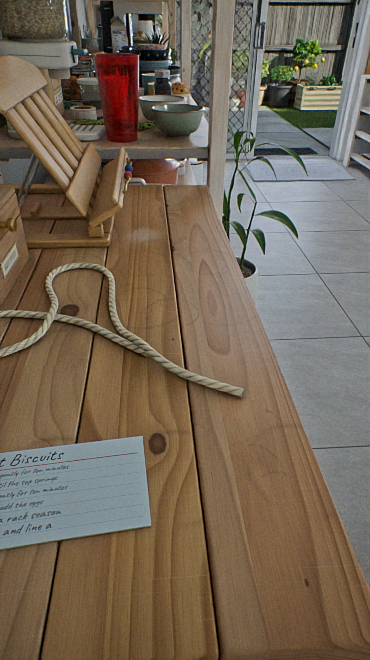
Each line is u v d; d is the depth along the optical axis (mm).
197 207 799
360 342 1931
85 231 699
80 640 238
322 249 2734
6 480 316
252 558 274
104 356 437
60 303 519
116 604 252
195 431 359
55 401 384
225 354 442
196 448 345
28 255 613
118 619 246
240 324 487
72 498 304
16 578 263
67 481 315
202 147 931
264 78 7811
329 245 2785
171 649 235
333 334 1979
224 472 325
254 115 4299
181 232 702
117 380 407
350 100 4224
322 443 1461
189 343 456
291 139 5342
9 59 651
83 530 285
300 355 1849
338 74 7881
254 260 2597
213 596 259
